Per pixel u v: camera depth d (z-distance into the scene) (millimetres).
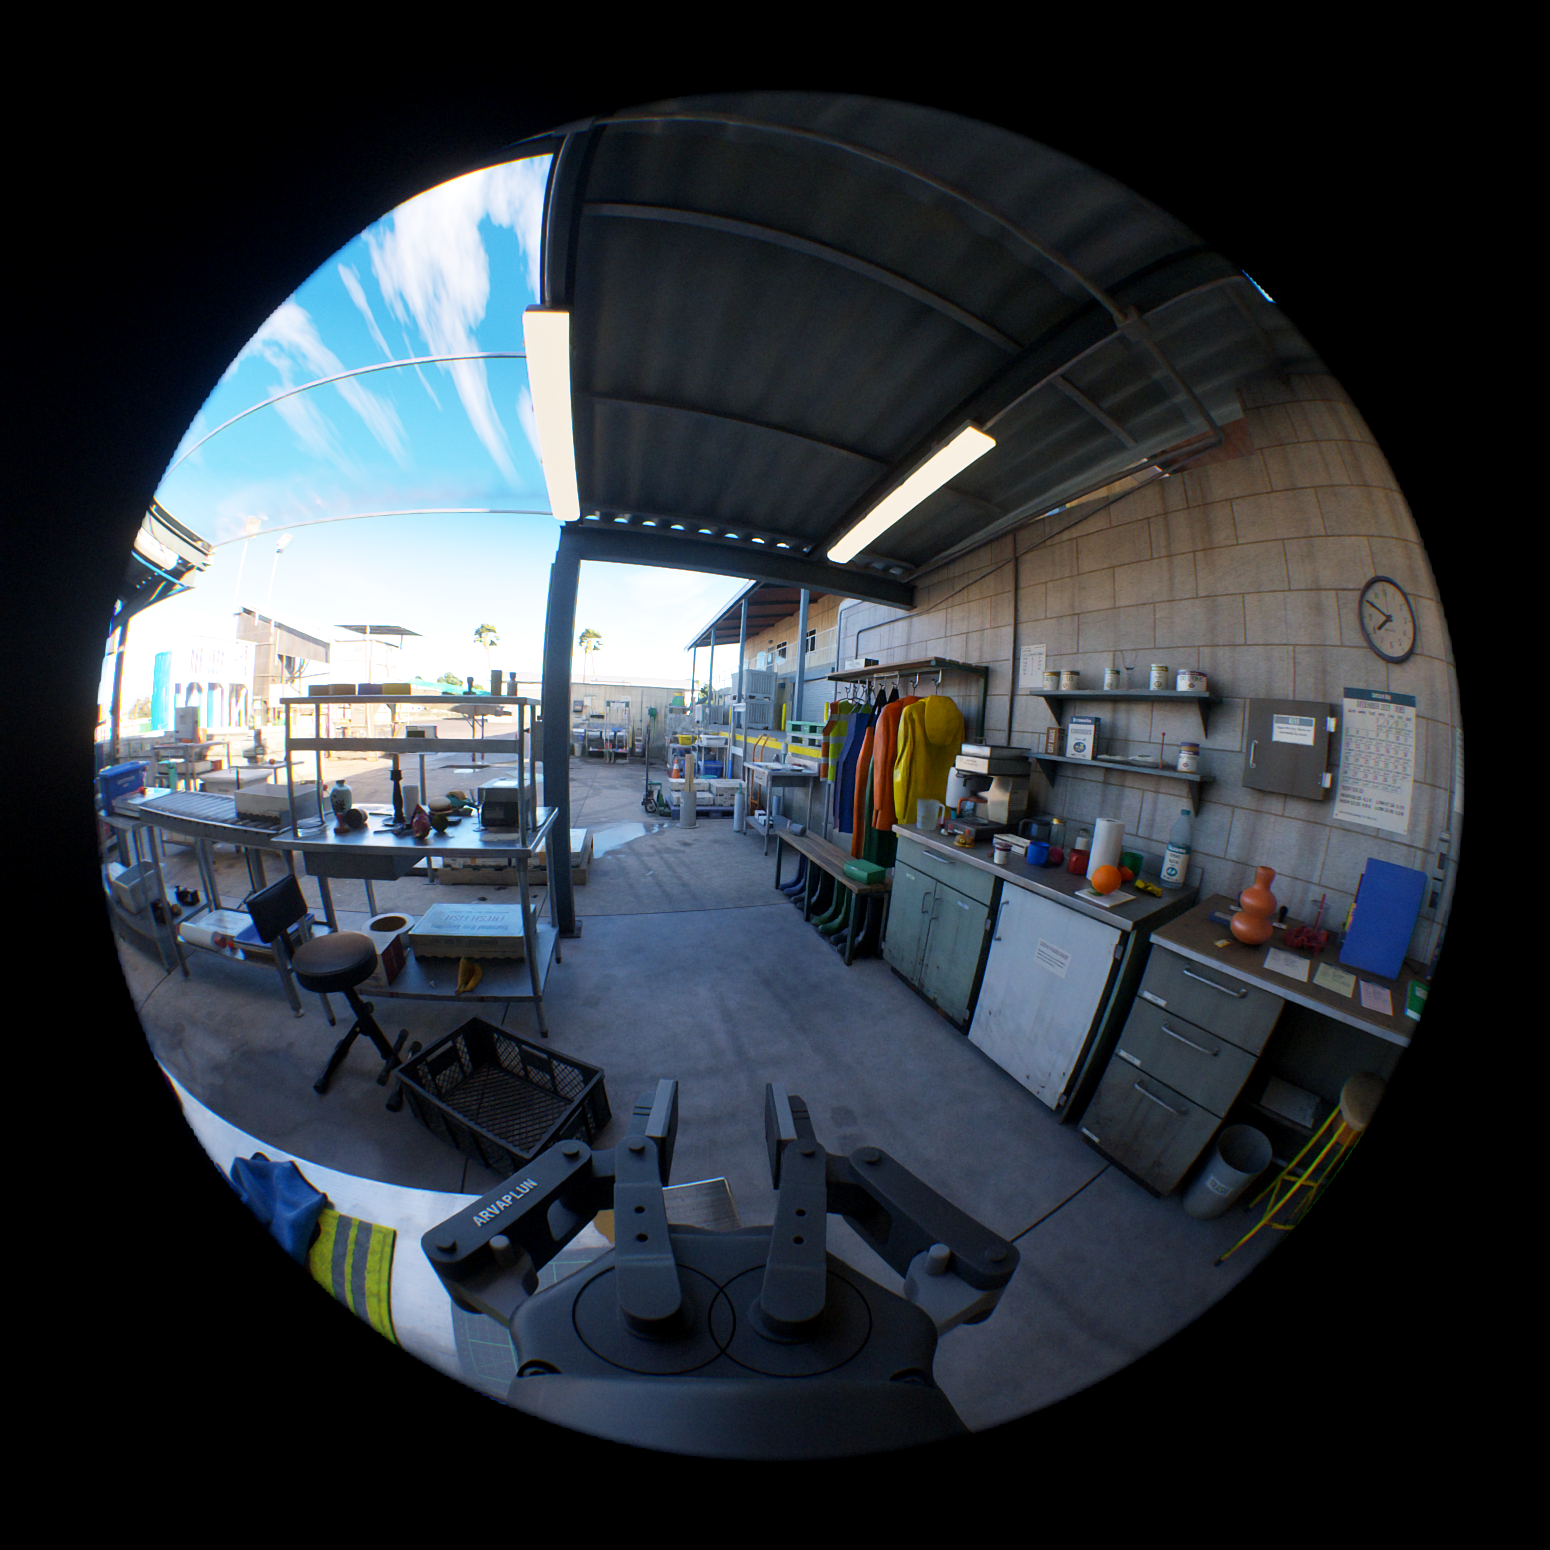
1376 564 447
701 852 4379
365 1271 106
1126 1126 879
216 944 937
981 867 1627
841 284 916
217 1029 712
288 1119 629
